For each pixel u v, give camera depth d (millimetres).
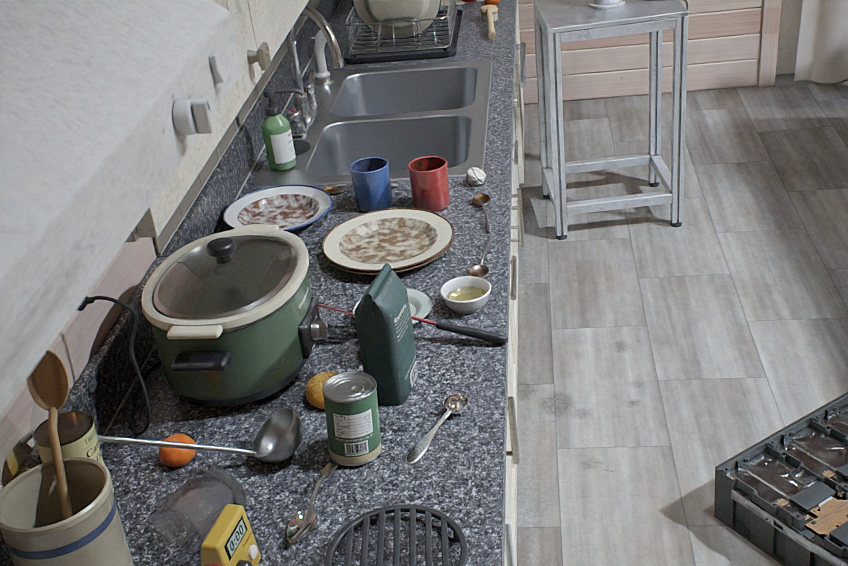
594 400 3113
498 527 1390
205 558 1299
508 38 3226
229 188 2351
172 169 736
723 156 4506
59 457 1334
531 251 3949
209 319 1591
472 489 1458
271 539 1415
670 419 3004
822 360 3181
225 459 1573
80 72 691
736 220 3997
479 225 2156
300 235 2198
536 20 3969
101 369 1659
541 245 3982
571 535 2646
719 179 4317
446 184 2219
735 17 5012
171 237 2012
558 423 3035
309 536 1412
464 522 1404
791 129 4672
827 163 4339
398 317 1587
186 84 775
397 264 1990
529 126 5031
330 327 1867
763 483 2548
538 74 4068
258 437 1576
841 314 3383
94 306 1695
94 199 611
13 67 656
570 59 5161
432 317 1861
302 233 2205
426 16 3174
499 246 2068
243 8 1350
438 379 1694
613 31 3628
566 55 5153
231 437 1618
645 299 3573
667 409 3044
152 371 1802
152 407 1710
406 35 3225
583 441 2955
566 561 2573
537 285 3726
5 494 1305
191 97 784
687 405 3052
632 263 3794
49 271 554
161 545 1429
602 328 3444
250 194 2333
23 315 526
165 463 1557
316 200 2290
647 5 3718
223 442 1609
